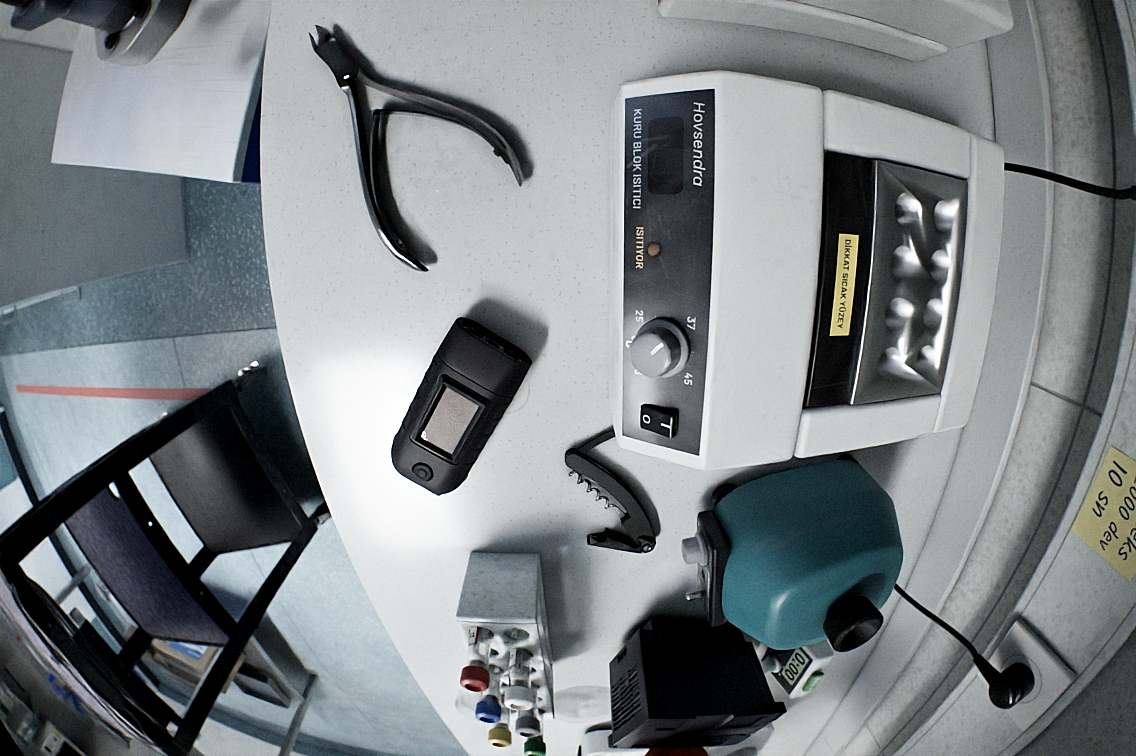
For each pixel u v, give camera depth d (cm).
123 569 51.5
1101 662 11.6
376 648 146.0
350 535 29.5
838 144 17.3
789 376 19.9
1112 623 12.2
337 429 27.1
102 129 21.9
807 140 17.1
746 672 30.3
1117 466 15.5
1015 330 28.3
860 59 24.8
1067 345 23.7
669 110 17.5
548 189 25.1
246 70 25.4
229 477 97.5
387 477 28.5
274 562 128.6
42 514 23.7
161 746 22.0
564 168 24.8
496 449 28.9
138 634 54.9
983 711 20.9
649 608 35.0
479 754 41.7
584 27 22.6
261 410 113.0
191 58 23.3
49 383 89.2
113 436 103.9
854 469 30.0
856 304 19.5
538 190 25.0
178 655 84.7
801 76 24.8
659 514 32.0
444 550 30.7
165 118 24.4
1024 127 23.9
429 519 29.8
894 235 18.6
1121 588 12.5
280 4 18.6
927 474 35.7
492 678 26.2
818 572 22.8
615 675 31.8
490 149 24.0
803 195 17.7
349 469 28.0
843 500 26.5
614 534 31.9
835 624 21.6
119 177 61.2
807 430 20.9
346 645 144.4
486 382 24.2
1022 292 27.3
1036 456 26.5
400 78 21.9
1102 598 13.9
